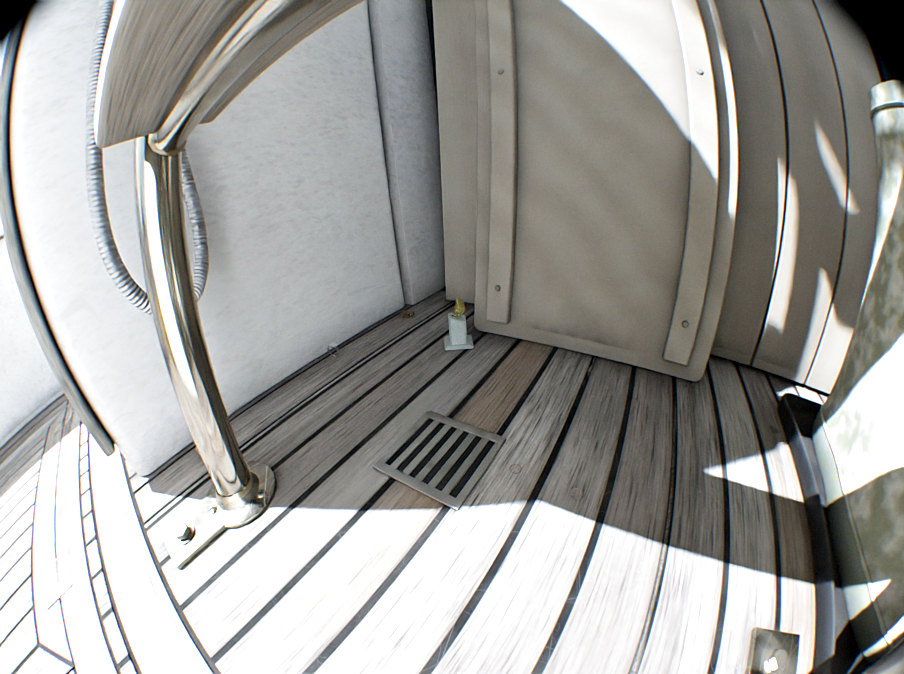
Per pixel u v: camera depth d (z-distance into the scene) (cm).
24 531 15.0
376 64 32.6
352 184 37.5
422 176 47.2
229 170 24.0
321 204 34.8
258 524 20.6
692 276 24.4
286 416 31.6
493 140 29.9
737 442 21.5
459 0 25.3
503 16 21.0
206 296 26.8
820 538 10.4
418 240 51.3
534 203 32.1
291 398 34.3
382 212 43.7
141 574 15.7
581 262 32.0
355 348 43.0
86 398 18.5
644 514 18.4
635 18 14.9
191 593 15.3
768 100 13.4
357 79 30.8
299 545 19.2
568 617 13.9
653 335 30.2
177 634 12.6
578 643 12.6
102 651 9.3
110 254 13.5
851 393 11.9
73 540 16.5
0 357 27.7
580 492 20.9
